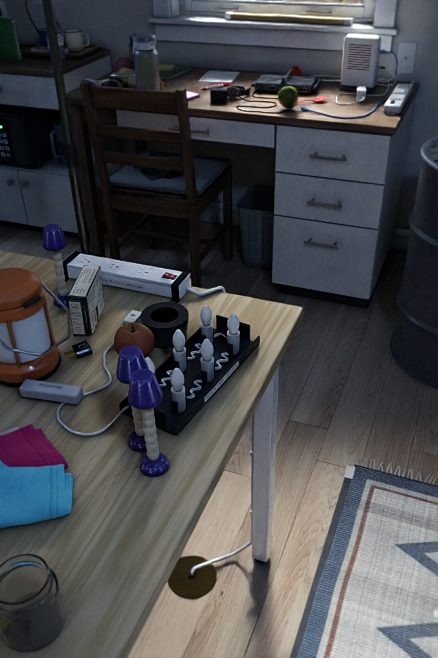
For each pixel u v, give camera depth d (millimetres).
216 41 2792
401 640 1468
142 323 1151
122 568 791
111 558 803
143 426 944
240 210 2754
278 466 1919
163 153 2779
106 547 816
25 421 1011
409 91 2387
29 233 3243
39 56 2871
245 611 1541
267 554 1618
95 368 1118
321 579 1602
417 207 2033
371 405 2131
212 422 1000
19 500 854
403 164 2718
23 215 3152
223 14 2809
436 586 1579
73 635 721
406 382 2224
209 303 1282
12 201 3130
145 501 875
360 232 2375
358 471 1889
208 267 2918
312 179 2334
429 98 2613
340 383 2227
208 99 2444
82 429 994
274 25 2645
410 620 1508
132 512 861
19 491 865
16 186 3070
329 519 1756
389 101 2268
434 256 1990
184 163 2322
